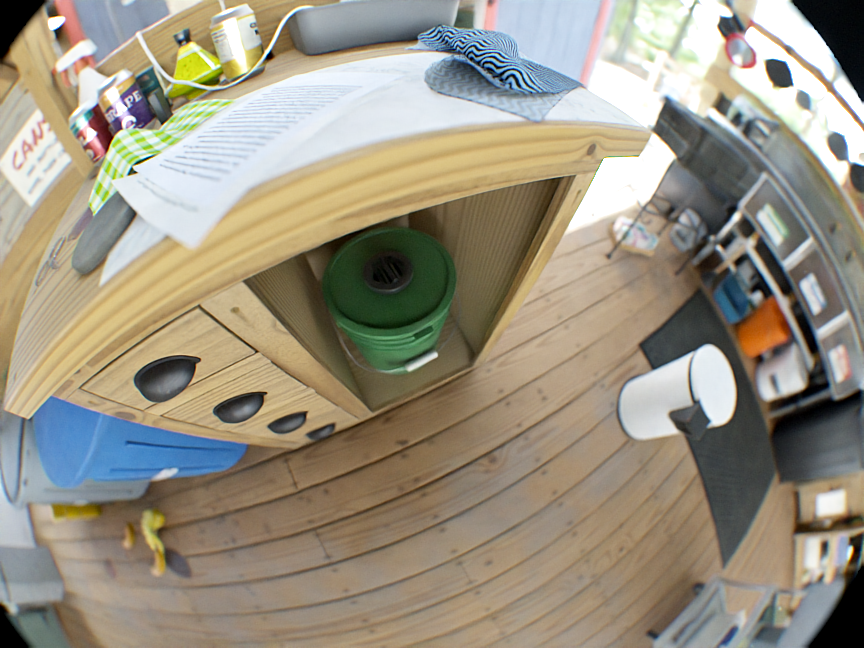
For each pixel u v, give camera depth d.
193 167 0.132
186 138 0.157
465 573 0.723
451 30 0.217
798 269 0.503
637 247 1.245
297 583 0.686
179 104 0.260
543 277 1.192
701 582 0.493
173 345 0.202
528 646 0.561
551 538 0.759
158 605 0.504
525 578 0.701
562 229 0.355
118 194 0.119
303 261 0.790
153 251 0.104
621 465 0.850
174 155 0.145
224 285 0.186
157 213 0.114
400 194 0.161
